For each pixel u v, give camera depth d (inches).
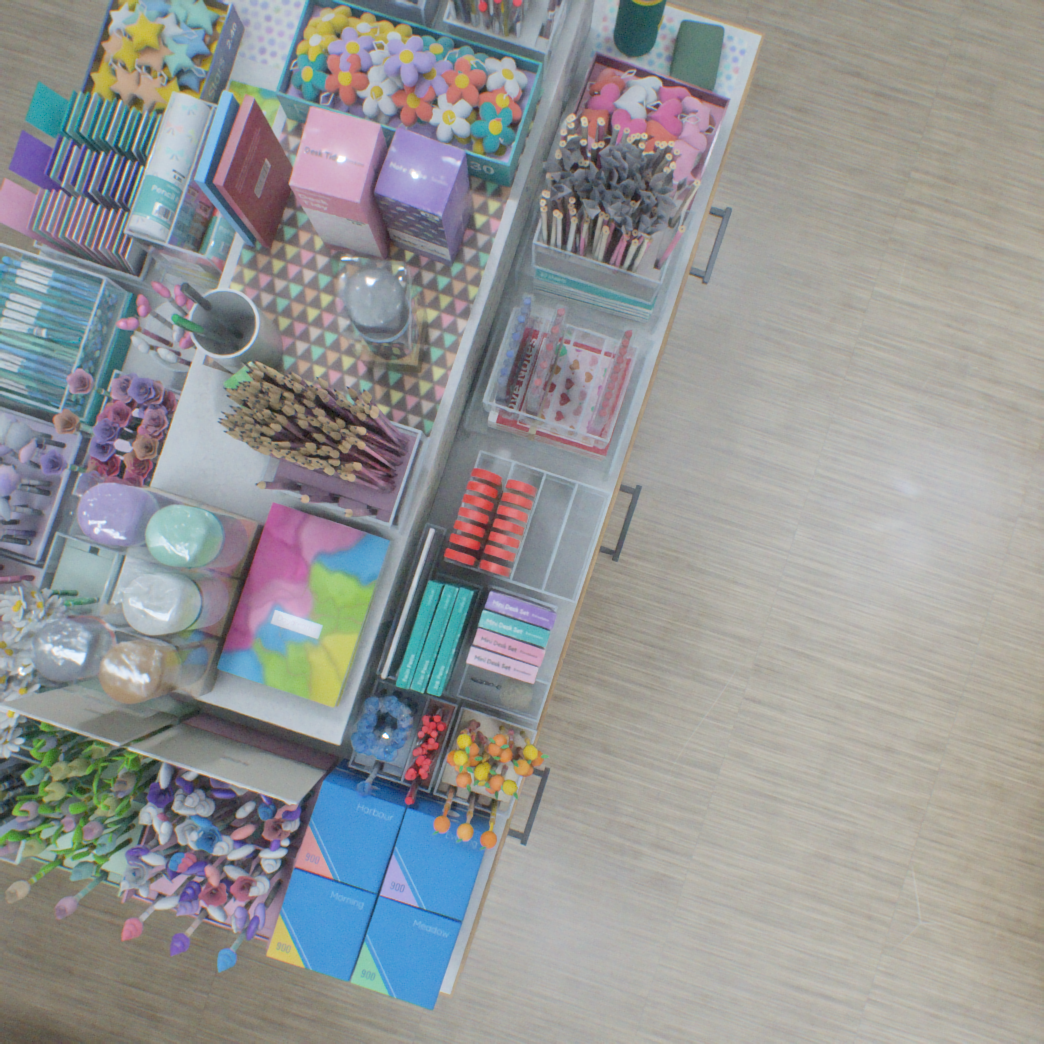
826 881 77.96
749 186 79.57
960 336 79.23
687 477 78.88
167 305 51.49
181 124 42.65
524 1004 77.66
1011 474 78.91
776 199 79.54
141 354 51.42
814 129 79.71
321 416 35.45
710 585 78.63
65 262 51.56
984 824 78.10
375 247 41.88
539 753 44.04
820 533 78.76
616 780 78.18
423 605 43.42
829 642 78.51
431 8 43.41
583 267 46.06
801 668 78.44
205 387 43.85
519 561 51.12
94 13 79.95
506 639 42.97
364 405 34.93
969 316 79.27
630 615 78.56
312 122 36.81
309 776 45.45
